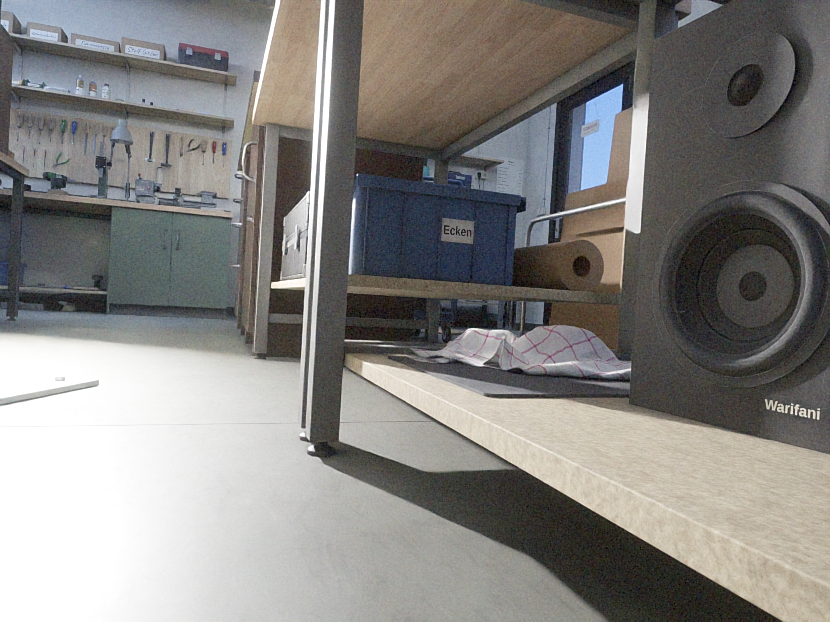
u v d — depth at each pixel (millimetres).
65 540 475
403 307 2113
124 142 4239
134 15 4628
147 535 494
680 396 430
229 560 457
